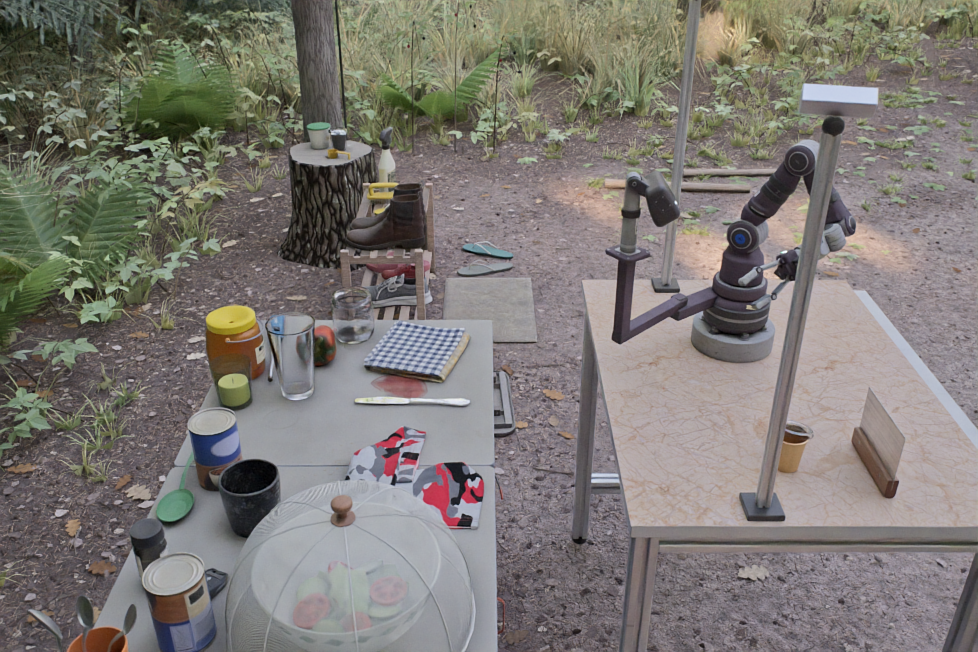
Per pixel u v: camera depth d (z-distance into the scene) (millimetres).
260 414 1667
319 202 4085
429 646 1117
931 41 8581
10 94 5205
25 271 3714
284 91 6362
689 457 1590
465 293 3925
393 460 1497
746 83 6706
